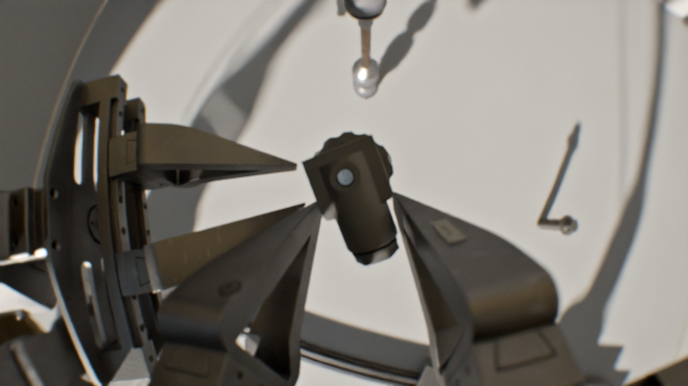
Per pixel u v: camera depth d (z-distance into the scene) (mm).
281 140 348
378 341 315
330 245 331
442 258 54
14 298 64
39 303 73
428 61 343
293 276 91
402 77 343
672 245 281
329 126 345
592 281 294
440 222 72
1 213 54
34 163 384
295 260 96
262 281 63
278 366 73
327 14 362
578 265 299
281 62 359
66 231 73
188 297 50
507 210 317
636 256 288
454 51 341
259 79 359
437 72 340
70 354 231
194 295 51
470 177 325
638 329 275
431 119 335
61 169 75
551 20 334
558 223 264
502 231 315
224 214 345
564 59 327
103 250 83
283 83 356
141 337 82
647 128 303
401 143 335
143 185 114
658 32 313
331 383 313
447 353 67
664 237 284
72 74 409
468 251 54
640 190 297
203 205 349
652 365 263
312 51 357
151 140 91
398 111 339
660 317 271
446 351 67
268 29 367
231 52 369
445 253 56
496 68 334
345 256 328
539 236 309
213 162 105
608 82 317
